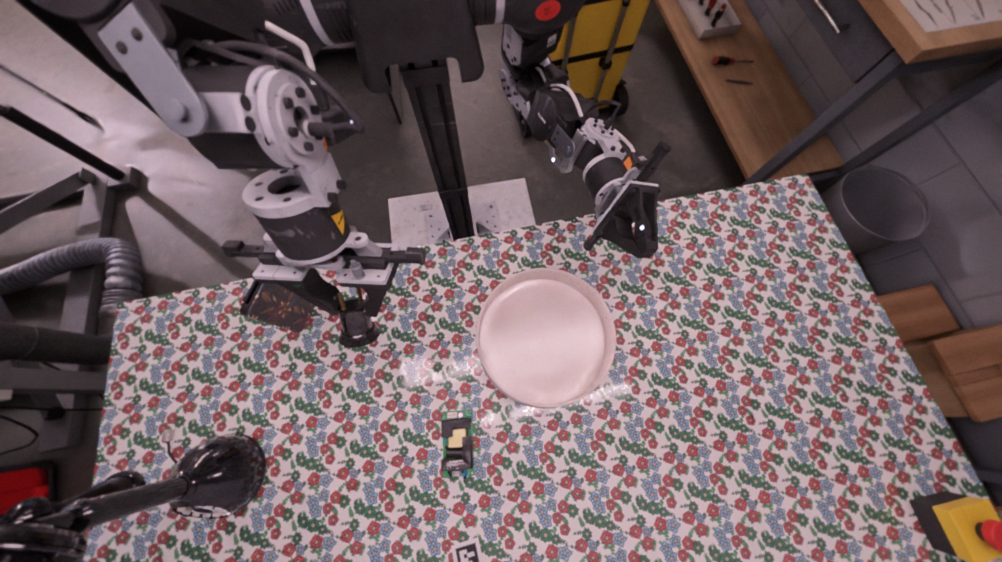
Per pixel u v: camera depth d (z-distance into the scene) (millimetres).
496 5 373
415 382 601
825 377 607
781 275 666
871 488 554
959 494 533
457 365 610
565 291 648
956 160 1181
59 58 1886
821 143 1498
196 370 605
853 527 537
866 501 548
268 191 243
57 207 1603
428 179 1661
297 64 192
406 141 1728
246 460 526
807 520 540
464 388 598
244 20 214
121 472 453
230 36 205
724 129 1518
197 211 1601
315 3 342
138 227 1574
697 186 1657
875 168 1277
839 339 628
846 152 1506
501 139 1735
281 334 625
